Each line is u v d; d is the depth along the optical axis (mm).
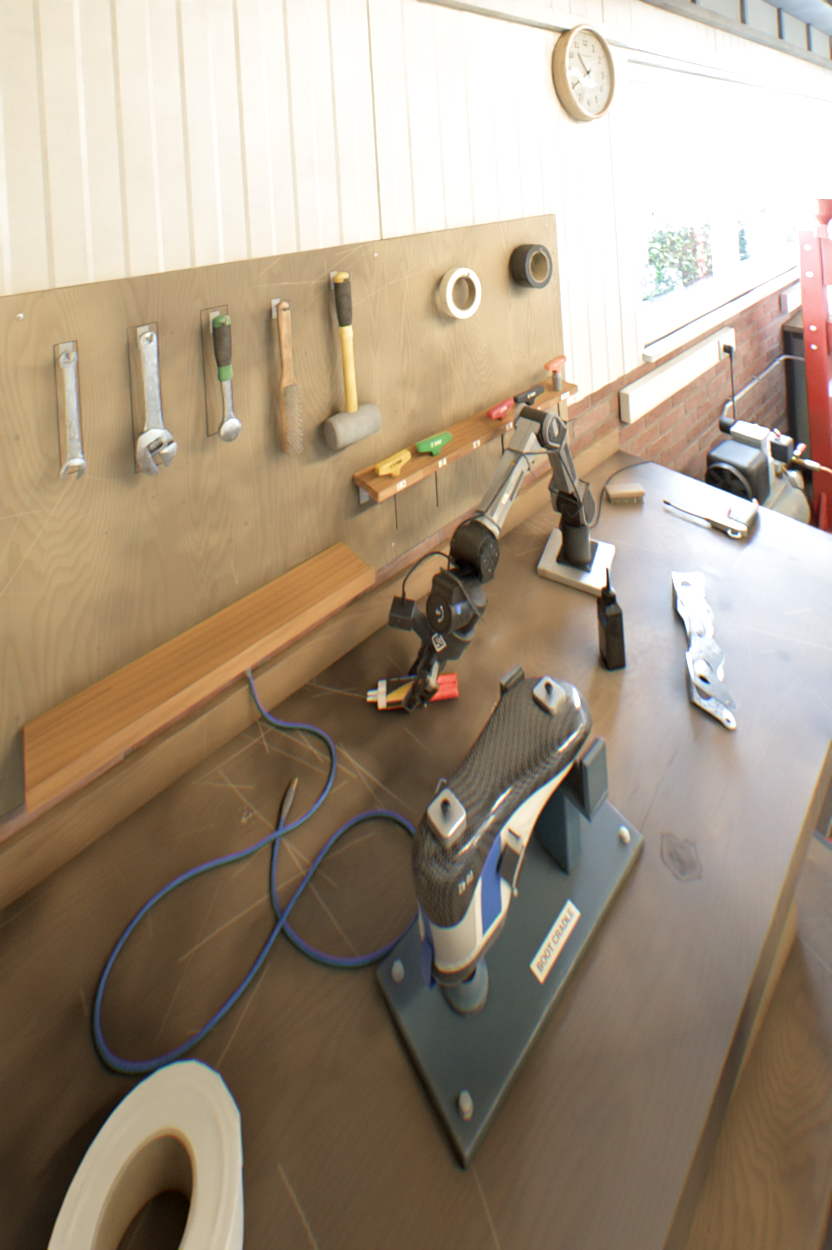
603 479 1509
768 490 1712
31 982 603
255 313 900
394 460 994
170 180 854
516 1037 537
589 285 1632
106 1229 439
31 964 617
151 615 779
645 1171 467
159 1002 582
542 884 651
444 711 881
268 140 965
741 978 574
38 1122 511
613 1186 461
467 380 1224
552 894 642
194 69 883
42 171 744
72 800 724
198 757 824
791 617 1020
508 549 1251
